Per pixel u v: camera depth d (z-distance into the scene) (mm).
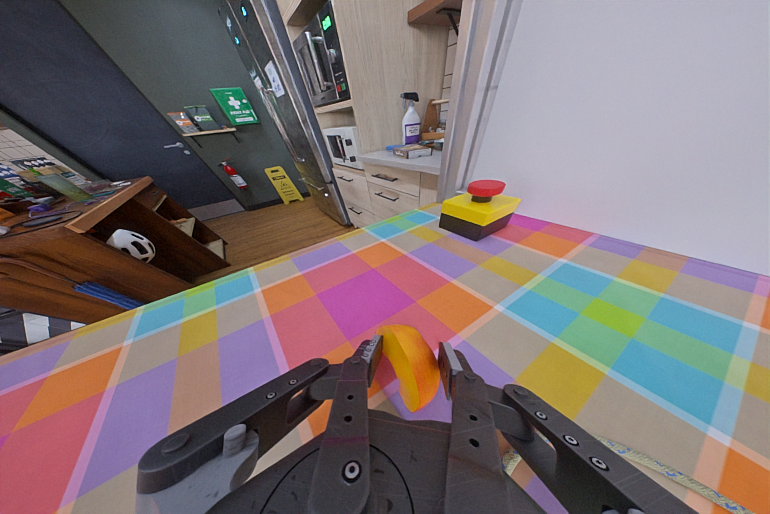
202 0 1506
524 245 228
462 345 140
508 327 148
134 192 1088
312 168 1594
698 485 79
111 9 1361
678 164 161
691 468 86
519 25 180
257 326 171
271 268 240
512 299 168
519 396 74
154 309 201
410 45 809
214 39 1652
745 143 136
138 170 1994
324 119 1223
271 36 917
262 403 64
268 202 2795
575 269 189
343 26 675
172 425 118
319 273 223
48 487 101
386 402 117
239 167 2350
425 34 809
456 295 177
